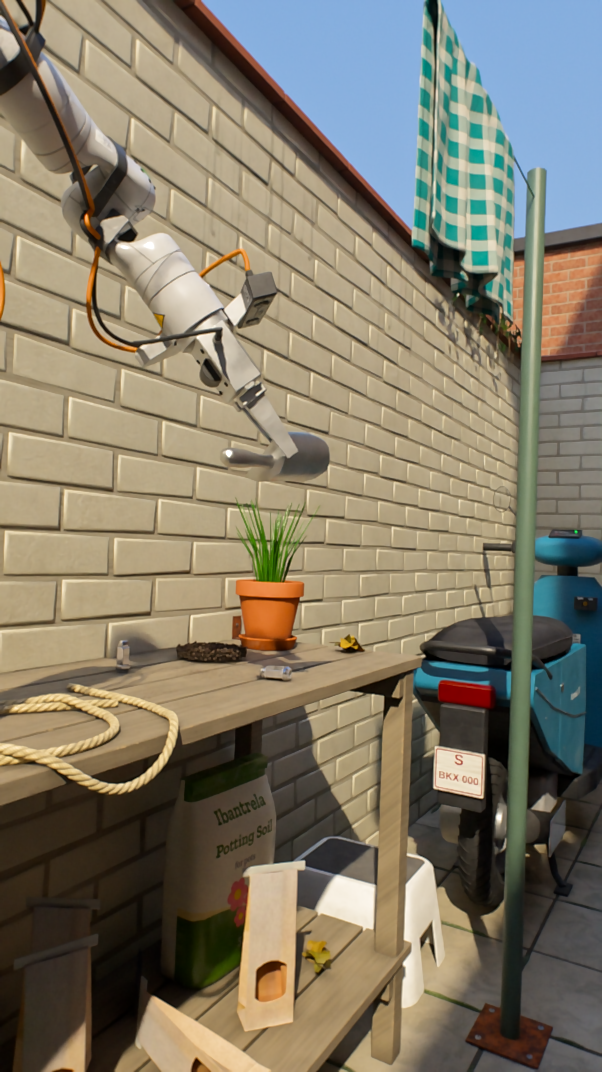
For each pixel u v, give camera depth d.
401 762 1.359
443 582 2.784
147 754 0.741
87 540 1.215
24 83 0.668
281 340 1.730
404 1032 1.444
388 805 1.368
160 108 1.347
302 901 1.652
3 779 0.595
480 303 1.233
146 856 1.361
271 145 1.673
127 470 1.293
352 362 2.064
